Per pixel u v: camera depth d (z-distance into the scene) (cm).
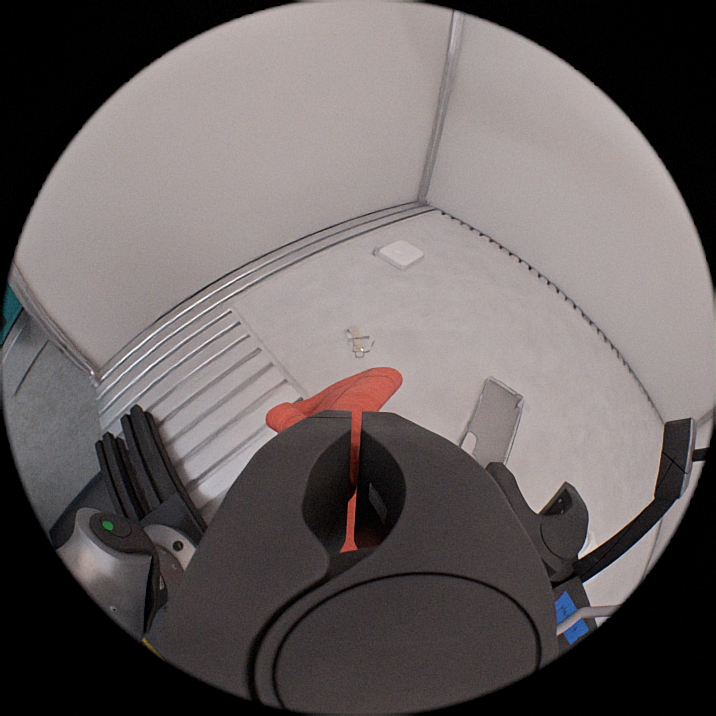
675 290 18.8
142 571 6.5
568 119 19.3
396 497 5.9
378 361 34.0
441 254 50.4
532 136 30.4
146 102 8.2
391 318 38.4
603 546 6.0
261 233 41.4
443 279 45.3
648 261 23.9
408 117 39.1
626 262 30.1
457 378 33.5
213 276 39.8
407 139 45.2
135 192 18.0
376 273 44.2
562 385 34.4
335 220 52.7
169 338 33.7
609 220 28.7
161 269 30.2
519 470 26.5
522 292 47.0
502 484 15.0
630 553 13.1
